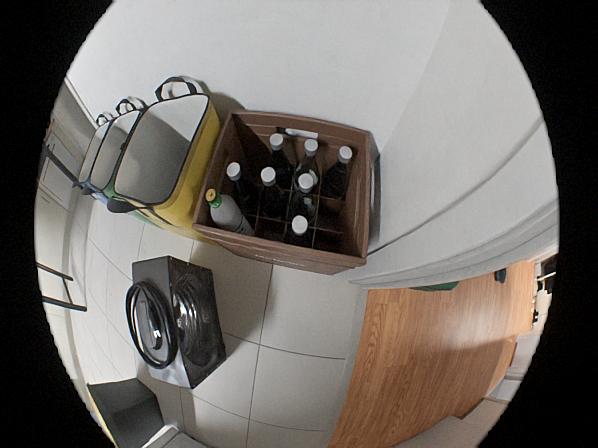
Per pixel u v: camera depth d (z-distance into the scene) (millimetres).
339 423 514
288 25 242
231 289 654
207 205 408
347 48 266
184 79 362
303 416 529
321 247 685
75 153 558
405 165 349
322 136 472
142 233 695
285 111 461
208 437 452
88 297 551
